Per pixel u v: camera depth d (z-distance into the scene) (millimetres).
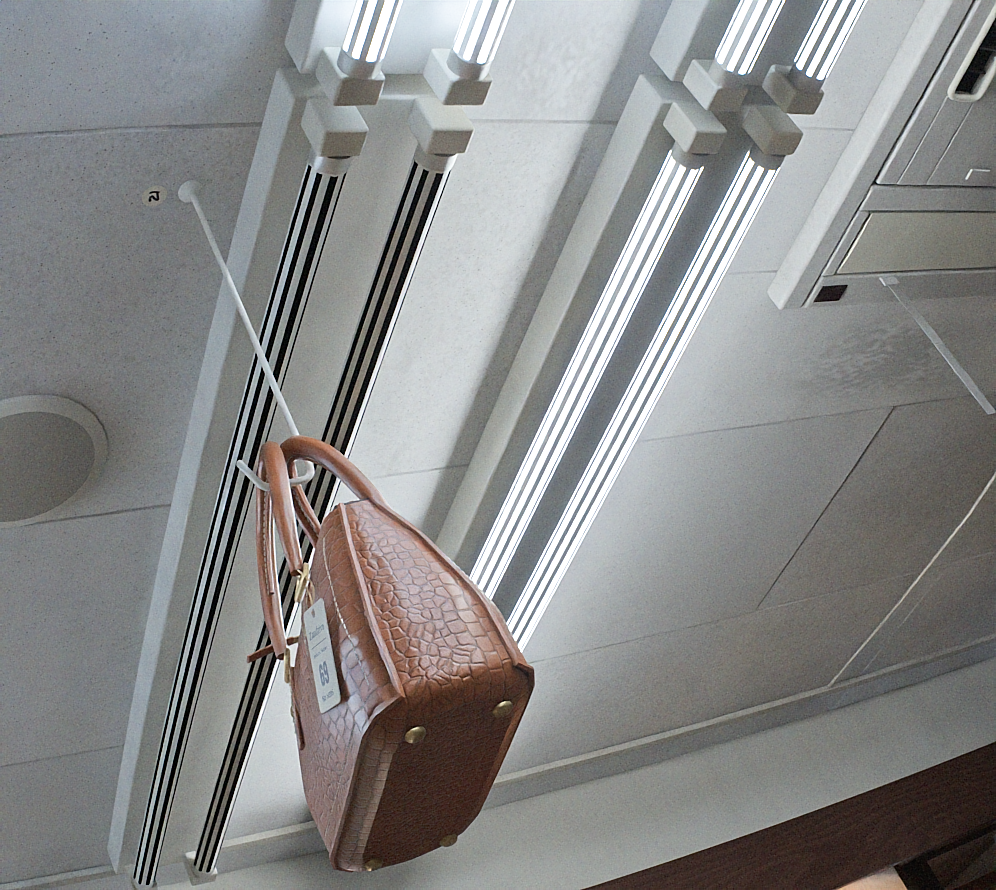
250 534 1427
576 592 1915
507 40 1150
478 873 2269
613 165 1292
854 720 2768
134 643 1553
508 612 1783
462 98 1063
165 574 1446
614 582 1942
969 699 2912
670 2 1194
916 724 2814
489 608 785
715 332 1602
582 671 2111
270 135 1087
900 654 2709
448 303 1366
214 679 1601
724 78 1175
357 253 1199
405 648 755
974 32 1343
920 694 2876
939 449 2096
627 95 1259
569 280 1373
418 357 1407
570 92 1226
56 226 1081
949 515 2303
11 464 1241
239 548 1436
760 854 2449
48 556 1375
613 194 1297
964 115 1441
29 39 941
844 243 1523
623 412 1504
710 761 2584
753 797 2558
